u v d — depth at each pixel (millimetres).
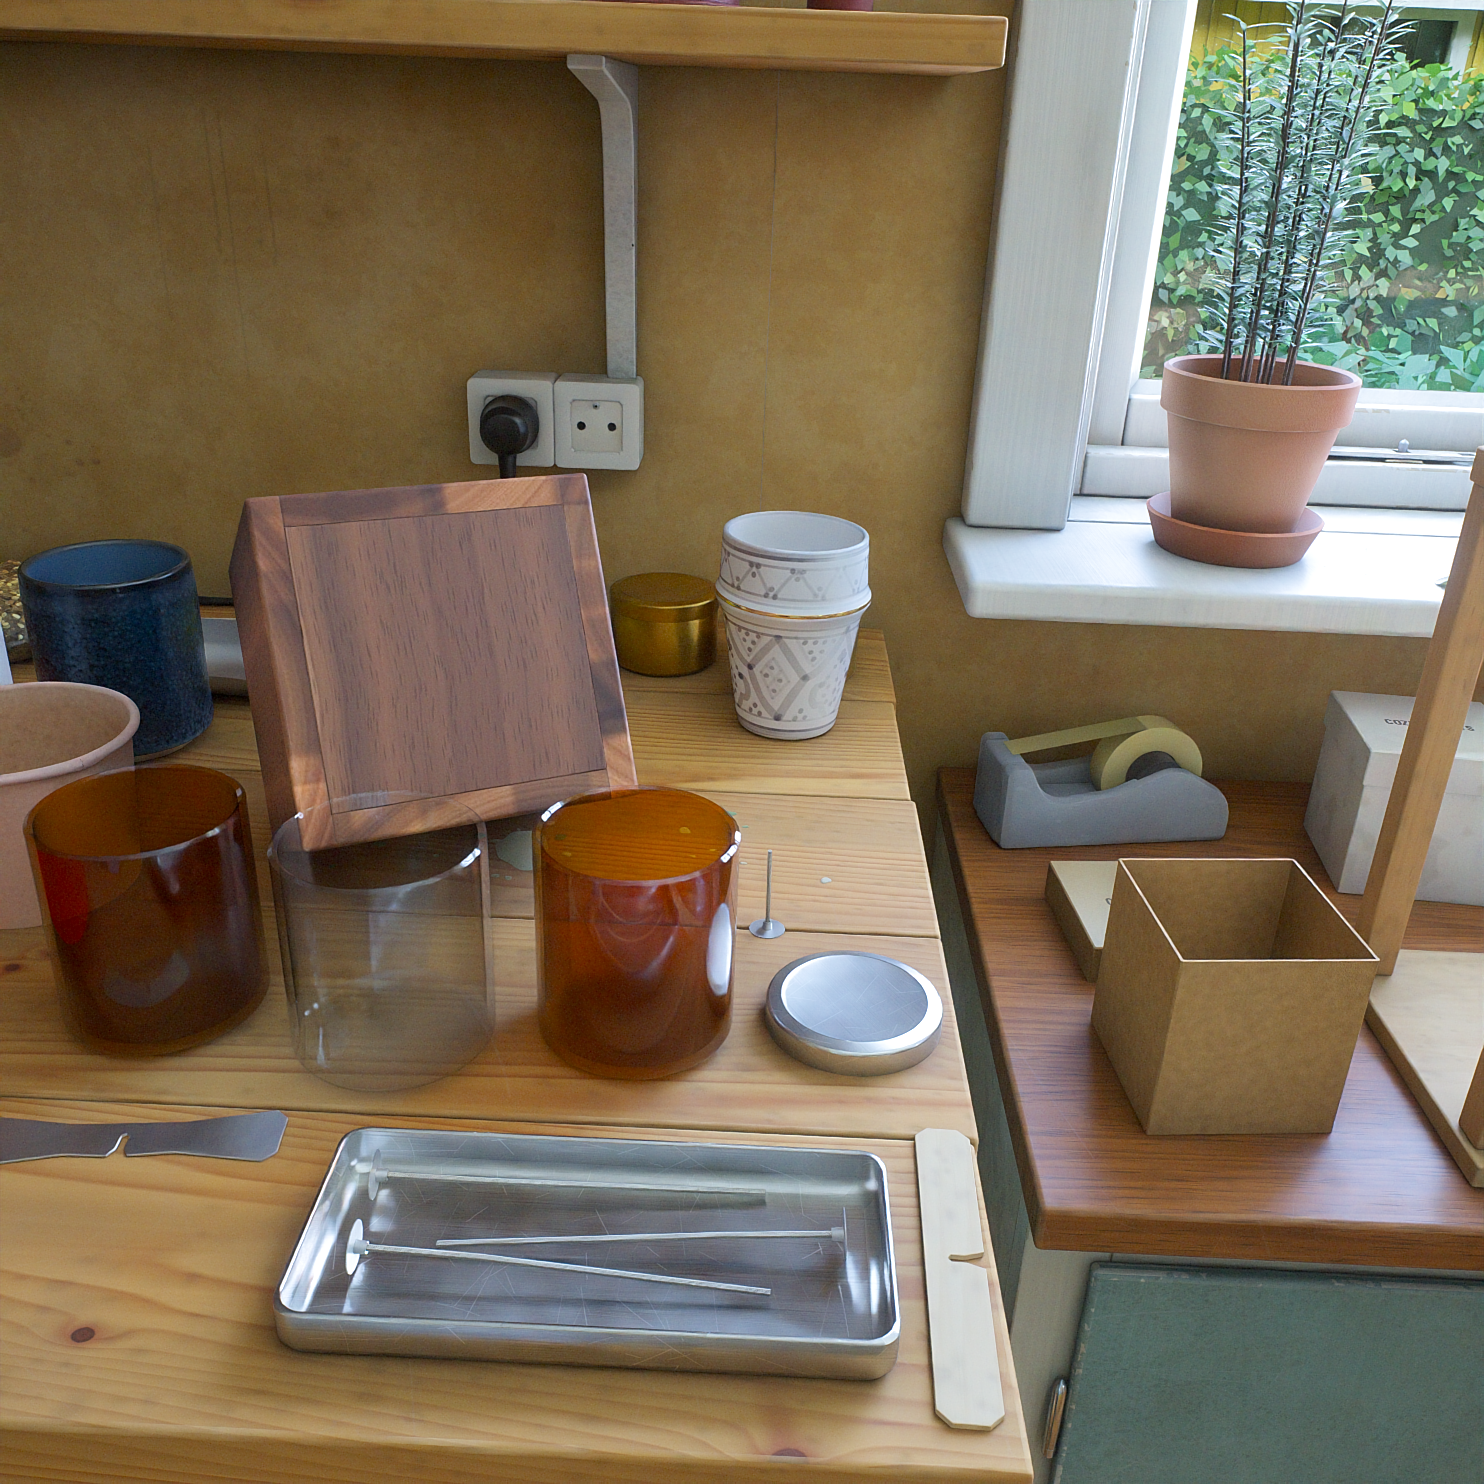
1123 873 641
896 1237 416
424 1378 365
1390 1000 691
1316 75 730
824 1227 416
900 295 834
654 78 788
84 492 903
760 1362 364
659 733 742
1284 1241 570
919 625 924
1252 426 762
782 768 708
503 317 847
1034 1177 585
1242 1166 594
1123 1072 639
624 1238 401
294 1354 370
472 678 518
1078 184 776
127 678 659
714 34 600
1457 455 939
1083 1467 662
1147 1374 634
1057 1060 657
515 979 531
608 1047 495
